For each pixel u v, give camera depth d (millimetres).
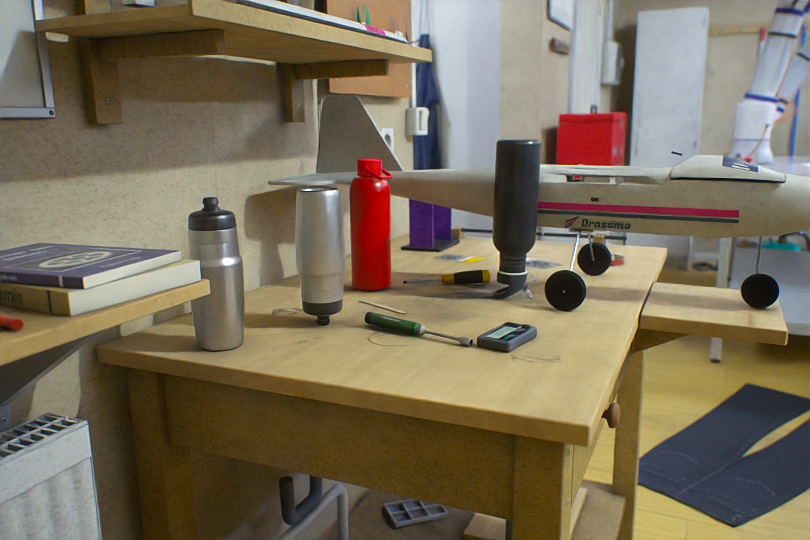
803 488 2071
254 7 846
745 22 4998
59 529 805
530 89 3221
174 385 962
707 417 2577
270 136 1303
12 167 831
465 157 3678
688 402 2726
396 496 1714
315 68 1292
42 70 843
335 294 1008
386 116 1747
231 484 1273
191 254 901
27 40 826
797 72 3999
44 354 763
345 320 1059
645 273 1353
